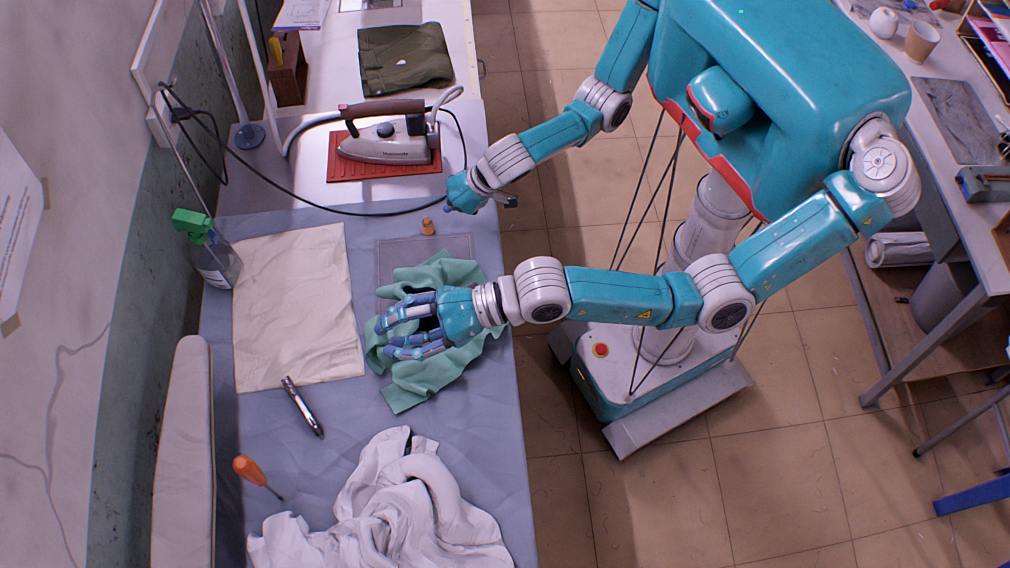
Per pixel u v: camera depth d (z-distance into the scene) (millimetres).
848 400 2142
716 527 1947
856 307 2314
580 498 1992
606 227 2455
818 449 2062
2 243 716
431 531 1047
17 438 715
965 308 1555
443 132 1553
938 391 2154
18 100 746
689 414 1981
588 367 1933
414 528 1029
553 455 2056
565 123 1264
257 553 1022
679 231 1577
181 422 1045
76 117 911
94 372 945
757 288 991
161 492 987
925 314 1994
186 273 1372
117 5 1028
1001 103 1757
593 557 1908
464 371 1261
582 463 2044
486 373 1260
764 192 1087
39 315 799
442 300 921
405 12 1884
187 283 1374
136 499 1030
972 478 1995
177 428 1040
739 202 1347
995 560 1850
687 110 1224
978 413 1698
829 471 2025
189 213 1143
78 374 894
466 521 1081
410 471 1078
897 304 2092
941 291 1877
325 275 1350
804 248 949
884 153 887
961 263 1825
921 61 1792
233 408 1216
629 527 1950
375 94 1696
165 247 1266
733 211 1372
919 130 1667
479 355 1277
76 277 910
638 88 2801
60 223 867
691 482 2016
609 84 1310
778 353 2225
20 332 749
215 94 1592
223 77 1360
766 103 982
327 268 1358
